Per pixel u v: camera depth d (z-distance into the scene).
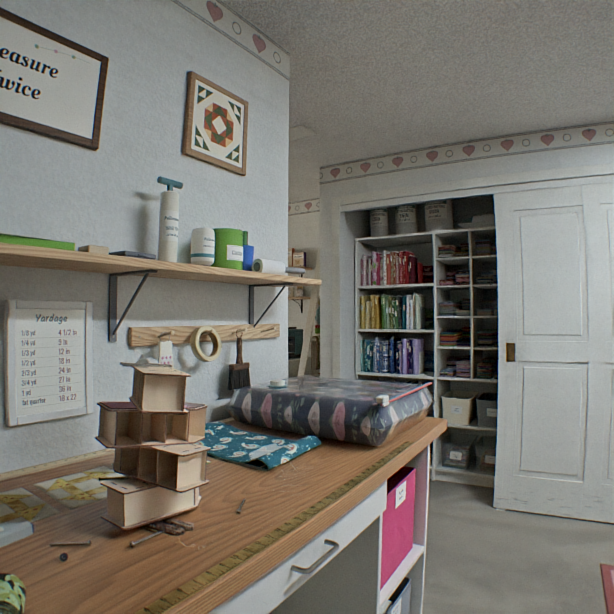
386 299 3.435
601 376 2.271
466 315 3.081
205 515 0.698
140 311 1.151
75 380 0.967
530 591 1.681
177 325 1.260
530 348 2.497
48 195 0.929
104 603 0.443
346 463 0.976
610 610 1.493
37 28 0.865
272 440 1.145
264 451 1.049
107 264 0.868
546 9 1.397
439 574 1.884
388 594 1.102
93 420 1.015
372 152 3.011
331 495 0.792
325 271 3.267
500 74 1.891
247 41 1.539
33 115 0.877
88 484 0.797
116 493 0.632
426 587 1.786
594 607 1.527
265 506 0.743
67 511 0.671
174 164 1.256
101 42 1.029
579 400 2.332
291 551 0.638
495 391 3.290
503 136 2.598
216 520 0.681
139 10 1.125
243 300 1.511
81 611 0.425
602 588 1.640
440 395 3.230
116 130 1.083
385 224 3.555
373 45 1.721
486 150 2.656
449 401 3.107
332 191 3.258
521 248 2.549
